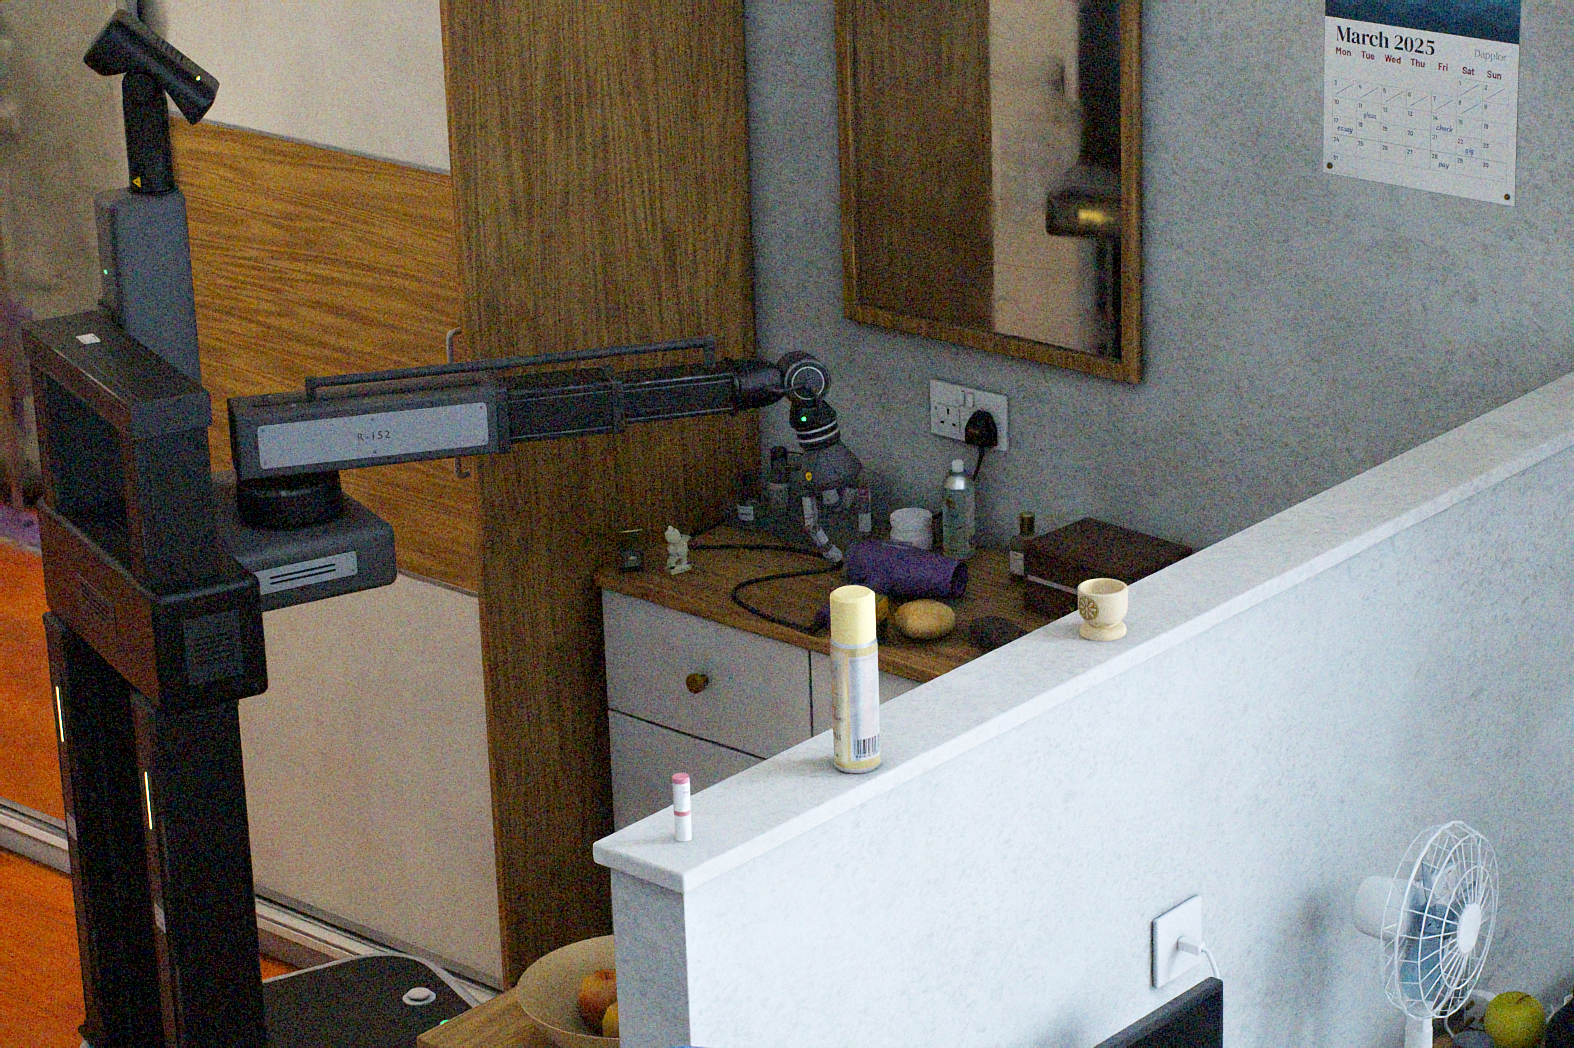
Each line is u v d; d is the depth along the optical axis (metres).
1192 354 5.661
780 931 4.010
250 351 6.163
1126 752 4.412
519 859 6.058
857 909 4.099
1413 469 4.878
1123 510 5.829
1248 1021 4.724
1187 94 5.536
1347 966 4.872
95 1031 5.724
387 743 6.213
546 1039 4.300
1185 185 5.584
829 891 4.057
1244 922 4.672
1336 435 5.531
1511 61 5.171
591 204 5.881
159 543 5.136
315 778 6.362
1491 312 5.302
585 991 4.271
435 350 5.873
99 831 5.596
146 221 5.360
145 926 5.674
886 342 6.049
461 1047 4.289
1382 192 5.365
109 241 5.361
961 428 5.984
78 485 5.439
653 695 5.967
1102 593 4.417
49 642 5.542
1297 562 4.593
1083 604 4.381
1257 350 5.581
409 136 5.779
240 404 5.386
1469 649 4.938
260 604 5.202
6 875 6.879
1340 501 4.780
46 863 6.914
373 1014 5.788
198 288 6.205
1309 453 5.571
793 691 5.763
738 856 3.915
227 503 5.479
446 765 6.131
